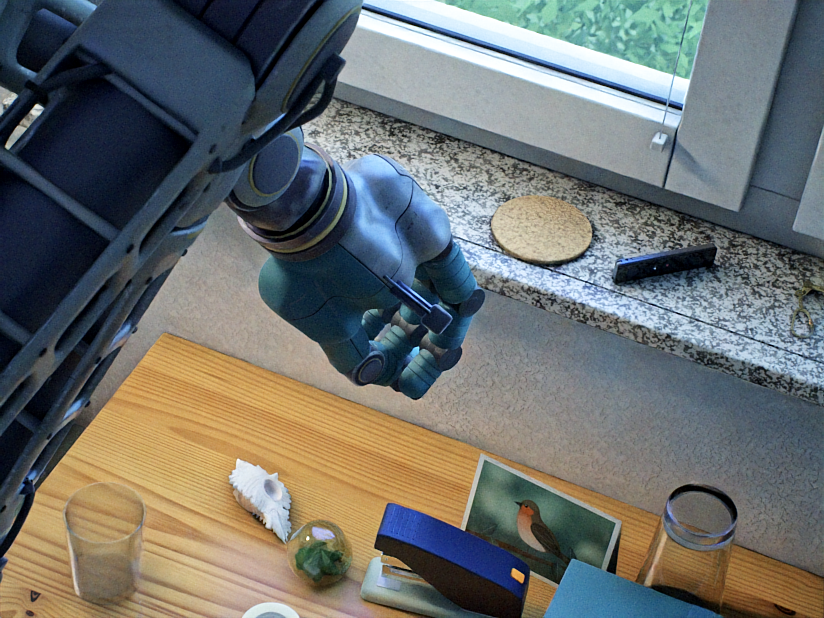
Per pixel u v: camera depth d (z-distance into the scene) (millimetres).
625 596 1742
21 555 1831
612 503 1942
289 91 1000
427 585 1812
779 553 1906
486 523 1867
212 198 1102
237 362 2040
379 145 1902
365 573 1850
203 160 968
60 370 1175
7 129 949
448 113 1876
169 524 1873
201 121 959
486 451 1979
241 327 2016
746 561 1903
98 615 1788
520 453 1965
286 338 1998
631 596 1743
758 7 1668
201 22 971
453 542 1779
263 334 2009
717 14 1688
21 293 940
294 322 1481
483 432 1968
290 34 971
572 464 1945
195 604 1806
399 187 1468
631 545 1904
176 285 2015
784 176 1792
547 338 1850
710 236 1845
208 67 965
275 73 978
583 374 1860
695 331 1747
